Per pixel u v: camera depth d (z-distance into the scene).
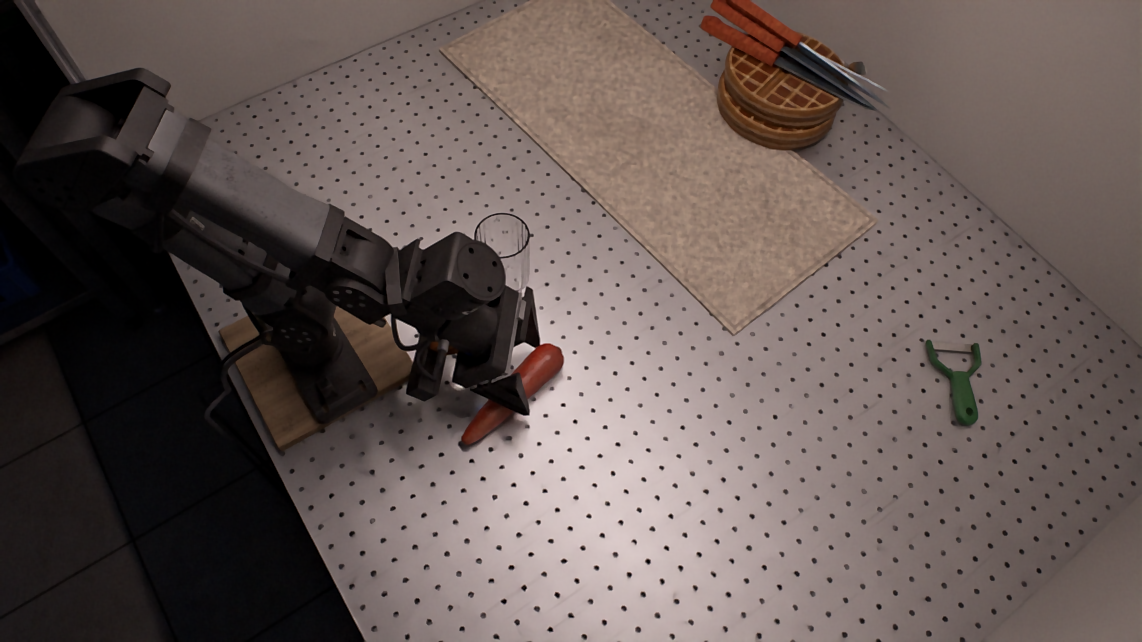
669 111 1.115
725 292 0.967
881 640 0.774
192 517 1.640
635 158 1.070
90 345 1.834
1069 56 0.848
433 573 0.798
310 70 1.140
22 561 1.585
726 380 0.913
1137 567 0.645
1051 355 0.938
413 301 0.711
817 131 1.059
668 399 0.900
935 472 0.862
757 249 1.000
